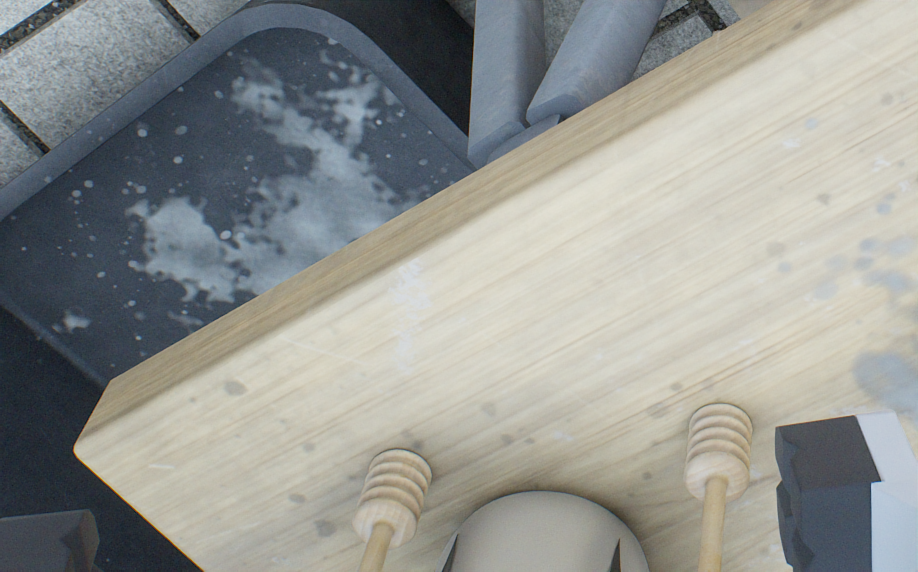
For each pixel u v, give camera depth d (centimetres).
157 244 131.3
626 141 50.6
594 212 51.8
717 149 50.6
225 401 55.7
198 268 132.3
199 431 56.3
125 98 105.5
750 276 52.8
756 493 57.2
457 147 106.8
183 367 56.7
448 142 106.6
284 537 58.6
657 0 64.0
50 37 123.1
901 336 53.8
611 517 56.5
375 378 55.1
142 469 57.2
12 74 124.7
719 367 54.6
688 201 51.5
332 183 128.2
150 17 122.2
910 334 53.8
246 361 54.9
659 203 51.6
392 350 54.5
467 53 117.8
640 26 62.4
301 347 54.5
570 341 54.2
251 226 130.3
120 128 106.6
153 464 57.1
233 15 102.6
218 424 56.2
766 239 52.1
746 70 49.4
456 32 118.4
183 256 131.8
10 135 127.3
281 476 57.2
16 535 19.1
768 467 56.6
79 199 129.4
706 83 50.1
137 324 135.2
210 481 57.4
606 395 55.2
